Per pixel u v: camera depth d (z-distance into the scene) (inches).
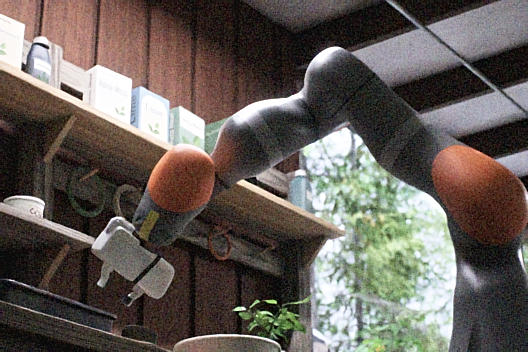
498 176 84.88
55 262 104.64
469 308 83.75
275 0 154.67
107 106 115.50
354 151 964.29
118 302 119.34
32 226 100.02
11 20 106.15
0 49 104.11
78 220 117.43
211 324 131.39
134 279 89.59
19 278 105.34
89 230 118.49
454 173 86.18
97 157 119.27
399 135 89.70
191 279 131.12
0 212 96.70
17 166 110.72
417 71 174.44
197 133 127.10
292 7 156.45
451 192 86.08
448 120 191.00
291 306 141.51
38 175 109.07
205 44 144.64
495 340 81.10
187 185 89.52
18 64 105.42
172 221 89.49
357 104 90.17
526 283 84.44
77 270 115.43
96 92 114.87
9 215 97.40
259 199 131.13
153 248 126.29
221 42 147.77
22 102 106.85
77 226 117.08
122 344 80.51
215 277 134.27
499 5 156.01
